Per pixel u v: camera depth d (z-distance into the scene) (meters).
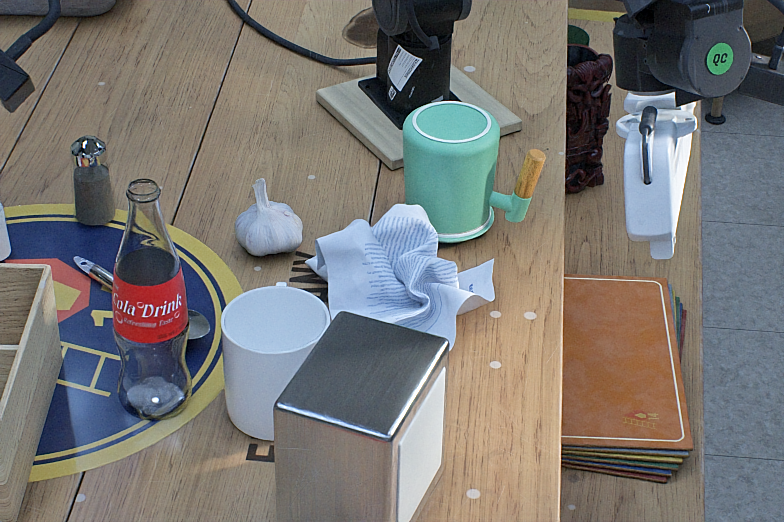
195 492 1.247
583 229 2.081
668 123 1.252
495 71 1.779
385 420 1.116
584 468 1.720
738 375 2.554
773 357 2.591
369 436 1.108
